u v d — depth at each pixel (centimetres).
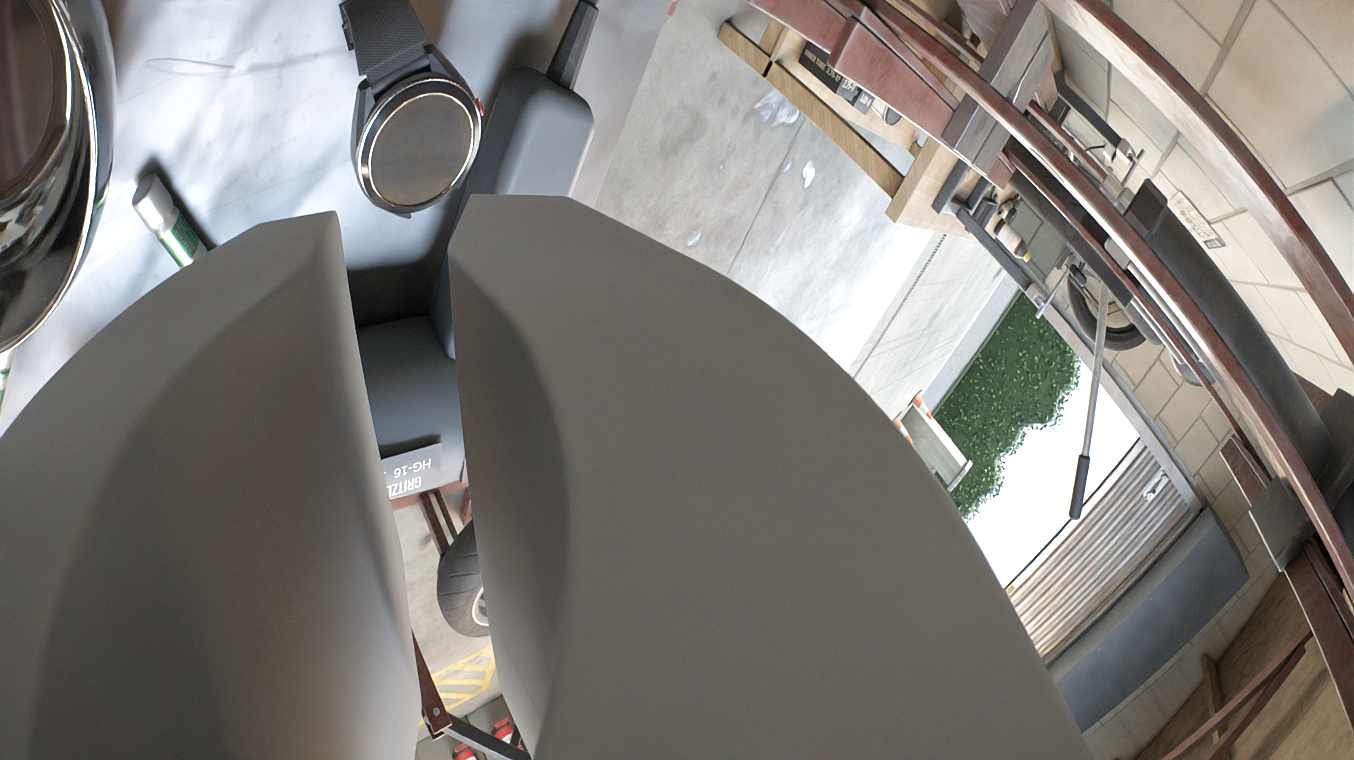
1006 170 82.0
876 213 310.1
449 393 23.8
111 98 8.7
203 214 15.7
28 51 6.9
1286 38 35.1
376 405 21.3
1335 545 17.7
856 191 274.2
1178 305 24.2
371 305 24.5
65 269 9.3
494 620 7.5
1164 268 24.5
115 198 12.3
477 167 22.6
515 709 8.4
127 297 14.4
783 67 139.2
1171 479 283.9
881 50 36.9
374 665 6.5
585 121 22.8
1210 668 259.8
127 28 9.9
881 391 664.6
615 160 155.0
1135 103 109.1
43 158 8.9
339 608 5.5
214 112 14.1
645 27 25.7
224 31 12.8
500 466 5.0
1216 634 267.2
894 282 420.0
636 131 153.2
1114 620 297.0
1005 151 80.5
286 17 14.3
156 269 15.0
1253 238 92.5
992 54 48.9
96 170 8.7
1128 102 113.8
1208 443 269.3
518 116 21.0
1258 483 49.3
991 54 48.9
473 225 5.7
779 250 257.6
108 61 8.2
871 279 376.3
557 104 21.4
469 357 5.1
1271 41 38.6
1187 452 280.2
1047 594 352.7
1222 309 40.7
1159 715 296.9
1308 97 37.6
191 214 15.3
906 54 39.4
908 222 127.5
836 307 361.3
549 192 23.4
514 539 5.3
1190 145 93.8
